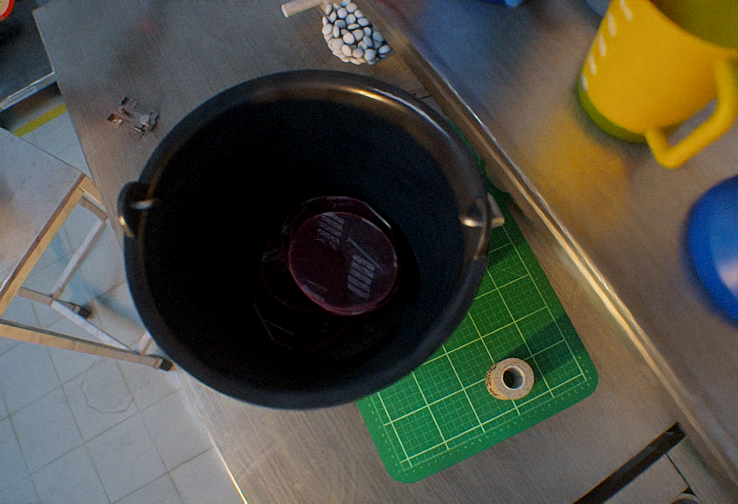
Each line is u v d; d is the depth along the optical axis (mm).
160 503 1321
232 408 605
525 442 589
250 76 774
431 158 460
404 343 442
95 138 740
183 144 436
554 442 588
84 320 1301
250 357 474
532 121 326
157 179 423
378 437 591
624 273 290
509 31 353
